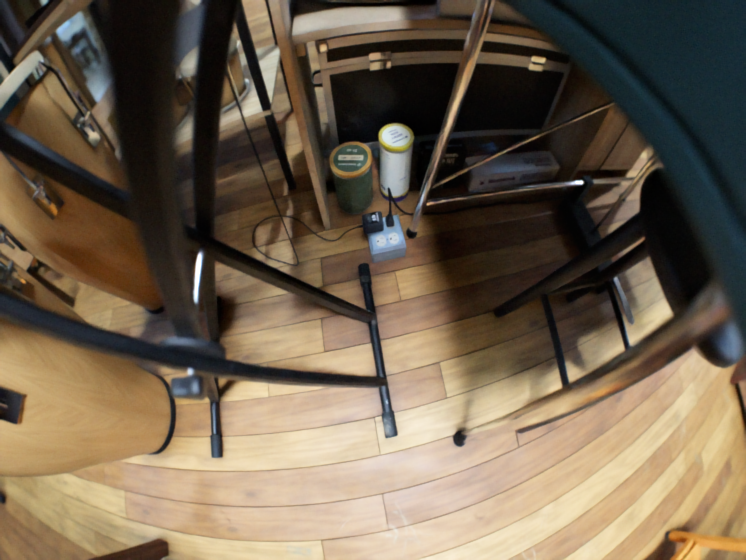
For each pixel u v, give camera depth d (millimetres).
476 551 468
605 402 579
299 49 440
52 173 154
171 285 163
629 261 426
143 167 88
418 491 545
